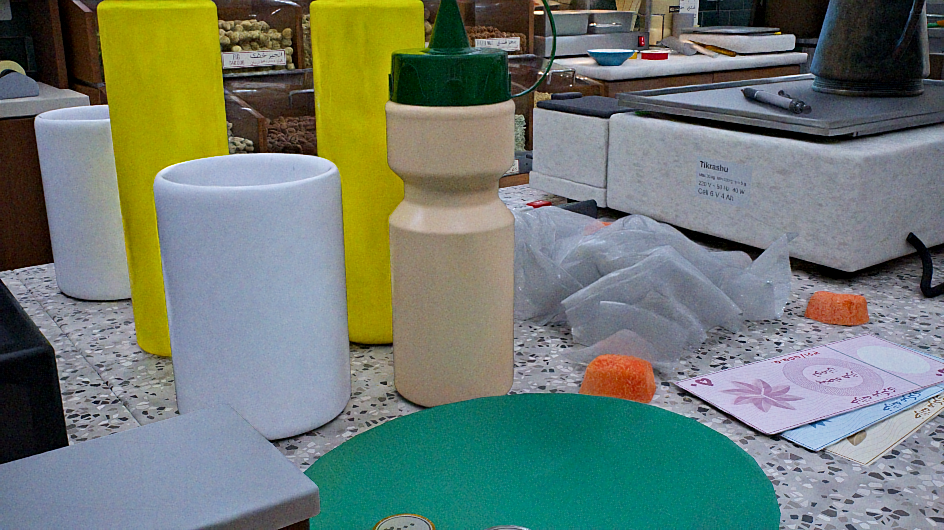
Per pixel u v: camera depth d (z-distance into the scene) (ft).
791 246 2.292
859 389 1.639
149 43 1.640
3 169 5.847
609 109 2.790
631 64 7.970
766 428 1.497
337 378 1.530
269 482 0.539
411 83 1.438
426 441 1.439
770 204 2.320
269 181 1.621
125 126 1.695
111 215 2.076
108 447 0.580
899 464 1.406
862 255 2.179
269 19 7.267
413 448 1.421
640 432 1.457
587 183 2.859
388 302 1.825
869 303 2.101
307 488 0.533
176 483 0.538
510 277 1.574
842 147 2.164
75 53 6.424
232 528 0.507
